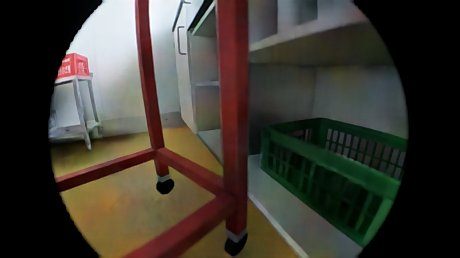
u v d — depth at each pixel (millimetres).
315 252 265
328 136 708
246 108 279
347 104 604
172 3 1338
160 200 591
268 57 457
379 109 493
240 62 245
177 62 1347
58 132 1005
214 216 269
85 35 1113
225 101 270
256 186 479
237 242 365
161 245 209
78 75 987
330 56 406
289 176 503
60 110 1177
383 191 217
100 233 420
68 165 837
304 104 739
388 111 464
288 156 429
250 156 678
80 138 1300
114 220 481
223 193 323
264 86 623
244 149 298
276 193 444
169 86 1537
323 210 339
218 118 1086
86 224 442
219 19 236
